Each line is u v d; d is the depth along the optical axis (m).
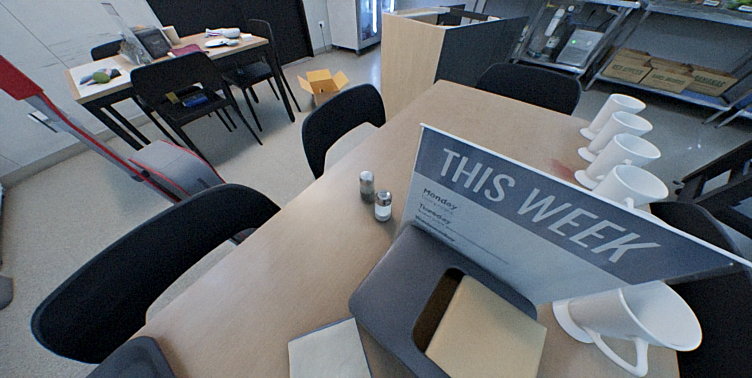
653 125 1.989
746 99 1.835
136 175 0.464
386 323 0.205
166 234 0.418
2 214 1.329
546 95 0.922
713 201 0.953
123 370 0.281
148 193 1.447
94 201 1.403
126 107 1.890
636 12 2.116
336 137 0.796
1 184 1.465
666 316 0.238
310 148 0.662
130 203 1.389
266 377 0.284
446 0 3.191
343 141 1.819
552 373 0.283
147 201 1.399
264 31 1.676
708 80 1.948
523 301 0.216
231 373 0.286
